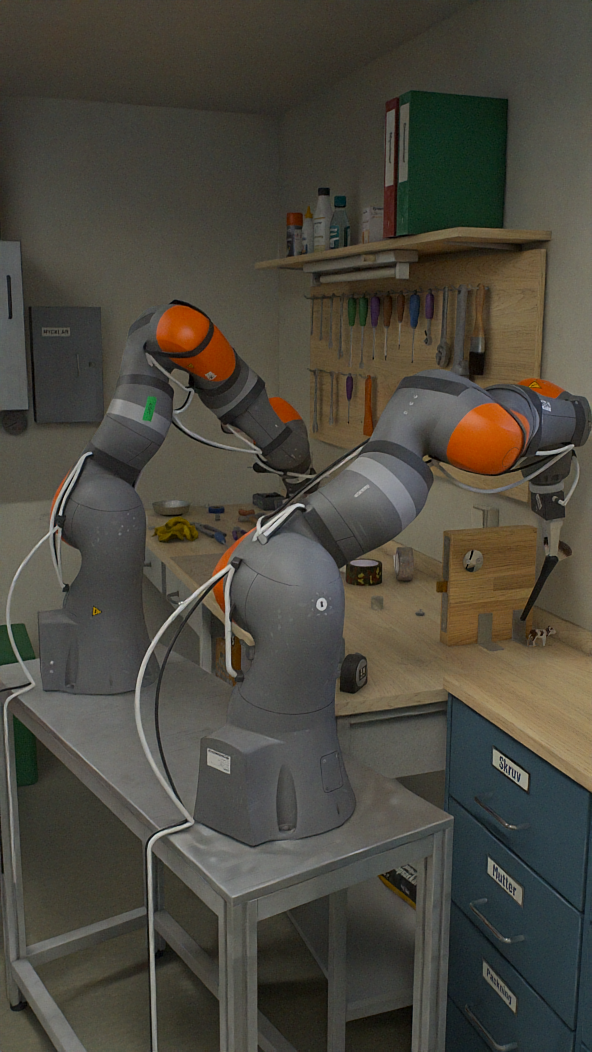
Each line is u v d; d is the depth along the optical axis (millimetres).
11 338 3325
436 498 2838
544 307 2286
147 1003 2404
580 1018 1567
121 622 2088
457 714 1875
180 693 2080
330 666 1491
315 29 2711
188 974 2512
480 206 2374
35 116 3545
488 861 1796
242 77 3244
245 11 2556
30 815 3320
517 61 2322
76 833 3204
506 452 1606
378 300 3003
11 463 3741
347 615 2481
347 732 1956
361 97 3133
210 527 3478
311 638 1445
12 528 3787
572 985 1575
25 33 2757
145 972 2519
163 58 3014
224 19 2624
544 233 2233
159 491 3958
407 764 2060
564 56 2156
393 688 1985
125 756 1776
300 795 1499
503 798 1737
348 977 2161
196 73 3194
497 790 1754
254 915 1370
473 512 2552
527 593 2288
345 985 2068
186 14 2583
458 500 2720
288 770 1498
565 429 1869
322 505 1551
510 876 1728
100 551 2023
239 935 1361
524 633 2302
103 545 2019
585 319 2147
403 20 2627
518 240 2258
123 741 1840
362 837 1499
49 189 3607
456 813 1904
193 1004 2401
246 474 4071
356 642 2271
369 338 3123
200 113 3741
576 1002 1575
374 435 1621
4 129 3518
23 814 3326
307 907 2420
